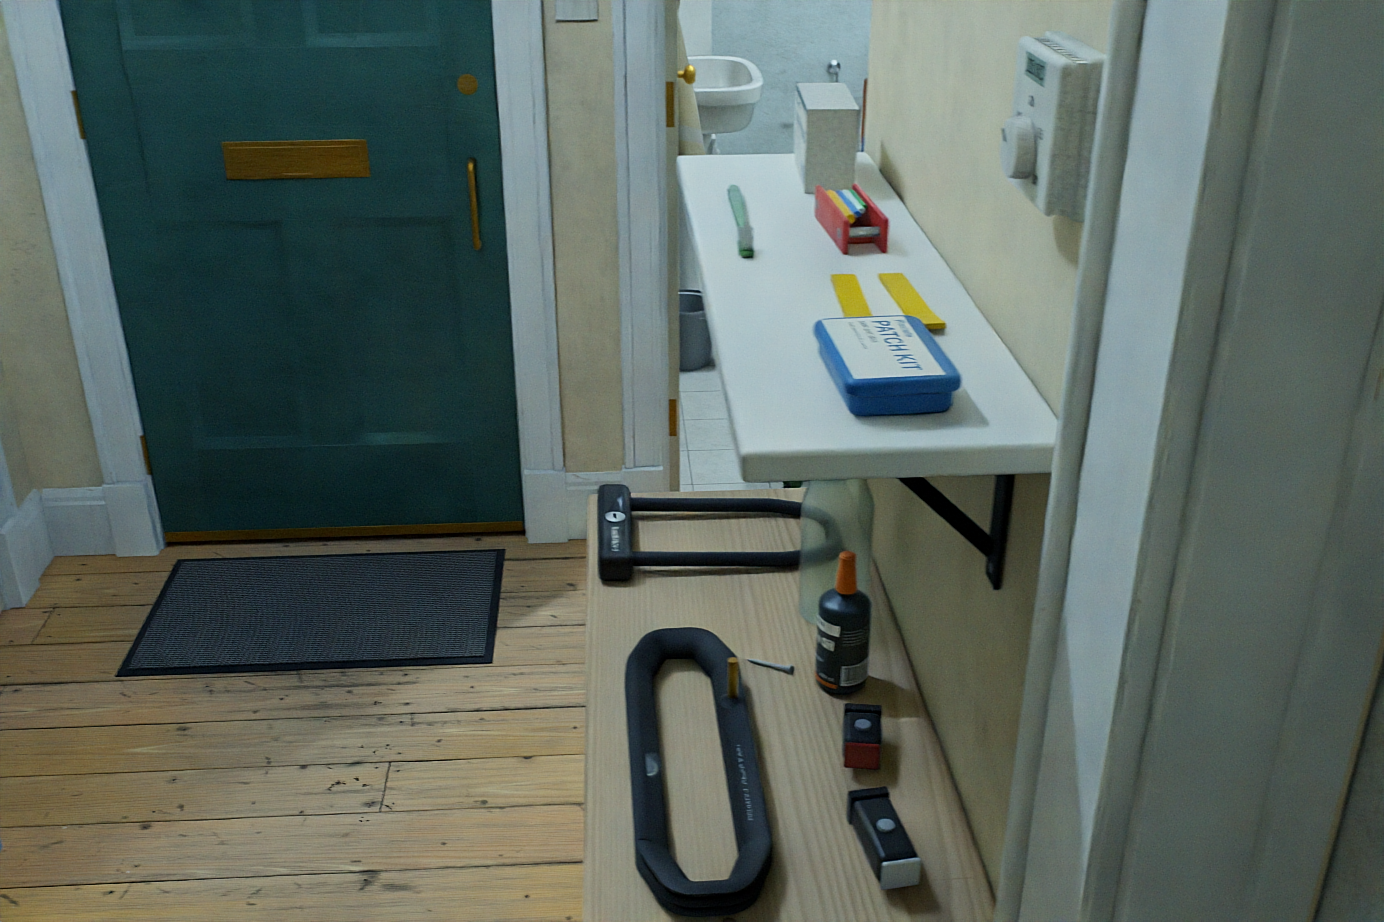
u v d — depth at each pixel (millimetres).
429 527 3298
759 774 1033
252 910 2235
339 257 3002
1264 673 651
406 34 2805
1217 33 541
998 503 910
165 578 3164
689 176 1269
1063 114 708
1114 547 669
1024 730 796
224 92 2826
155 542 3241
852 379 780
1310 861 690
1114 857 713
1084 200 727
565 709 2713
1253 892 701
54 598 3089
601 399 3176
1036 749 799
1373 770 651
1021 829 826
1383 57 524
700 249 1075
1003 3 886
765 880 967
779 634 1252
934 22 1071
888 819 977
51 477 3183
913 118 1154
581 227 2992
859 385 777
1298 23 516
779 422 786
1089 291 675
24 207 2903
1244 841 697
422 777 2531
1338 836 685
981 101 944
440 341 3106
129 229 2941
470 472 3245
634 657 1170
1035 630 766
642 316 3074
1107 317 670
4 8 2700
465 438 3208
